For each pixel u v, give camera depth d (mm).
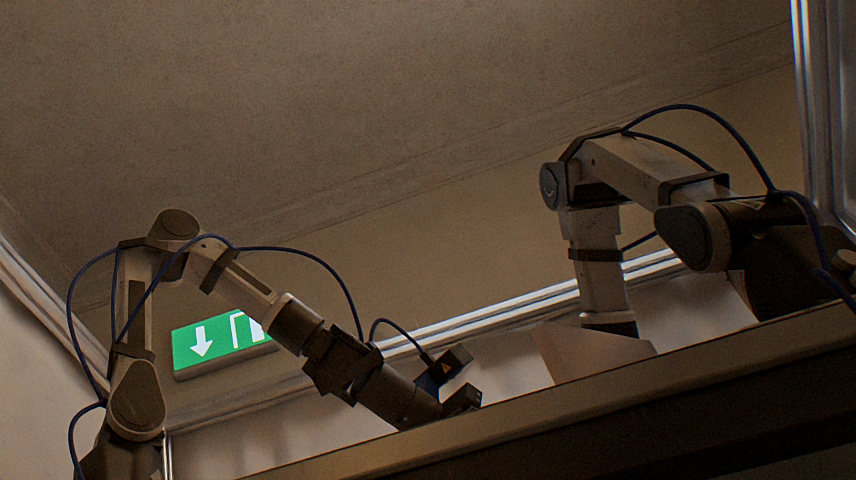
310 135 2833
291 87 2711
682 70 2681
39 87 2688
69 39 2582
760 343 598
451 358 1046
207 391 2681
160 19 2547
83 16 2534
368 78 2697
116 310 1022
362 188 2954
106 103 2732
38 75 2660
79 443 1609
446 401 1015
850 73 1309
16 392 1475
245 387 1815
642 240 992
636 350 899
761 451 580
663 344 1526
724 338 612
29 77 2663
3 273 1531
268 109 2763
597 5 2553
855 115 1353
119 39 2586
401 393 1009
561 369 854
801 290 643
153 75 2670
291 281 2869
